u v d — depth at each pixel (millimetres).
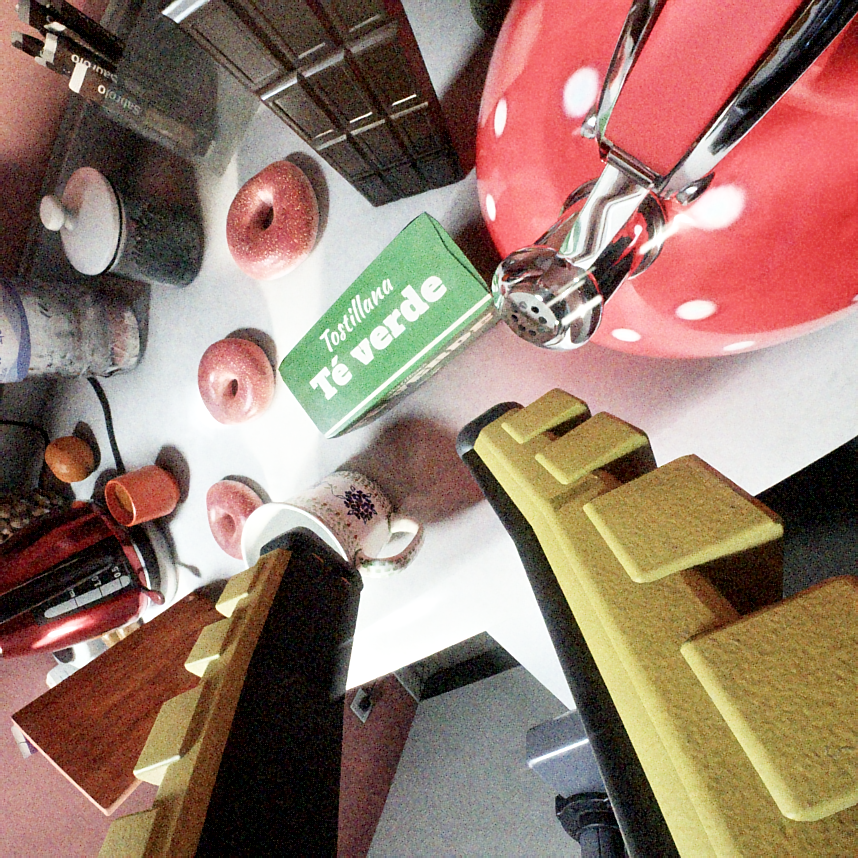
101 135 283
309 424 314
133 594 396
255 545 249
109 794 221
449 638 312
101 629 378
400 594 320
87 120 266
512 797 742
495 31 193
